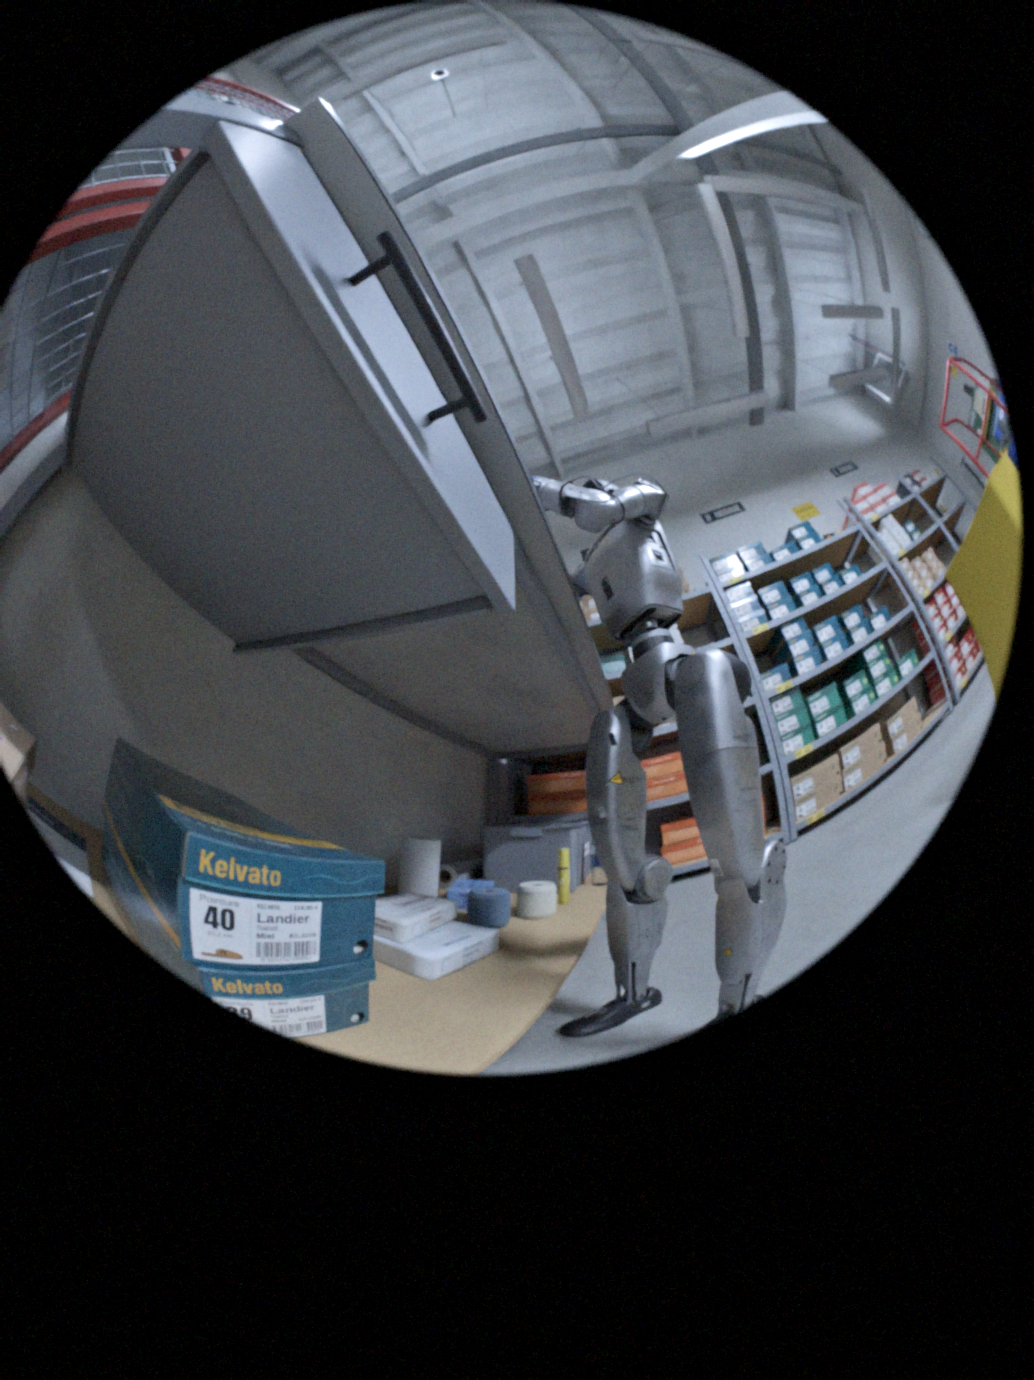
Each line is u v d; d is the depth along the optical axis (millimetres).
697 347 2978
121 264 72
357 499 256
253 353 169
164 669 408
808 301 2088
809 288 1920
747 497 2644
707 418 2227
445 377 328
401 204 2103
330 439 219
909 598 800
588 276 2612
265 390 189
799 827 582
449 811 1083
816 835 447
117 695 280
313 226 136
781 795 775
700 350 3016
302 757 645
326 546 295
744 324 1633
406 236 224
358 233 215
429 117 1303
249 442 218
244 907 69
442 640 696
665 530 2890
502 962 203
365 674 870
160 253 91
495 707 997
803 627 1300
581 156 1631
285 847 150
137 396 171
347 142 134
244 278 130
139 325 127
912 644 815
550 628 575
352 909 140
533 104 1173
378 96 975
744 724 280
